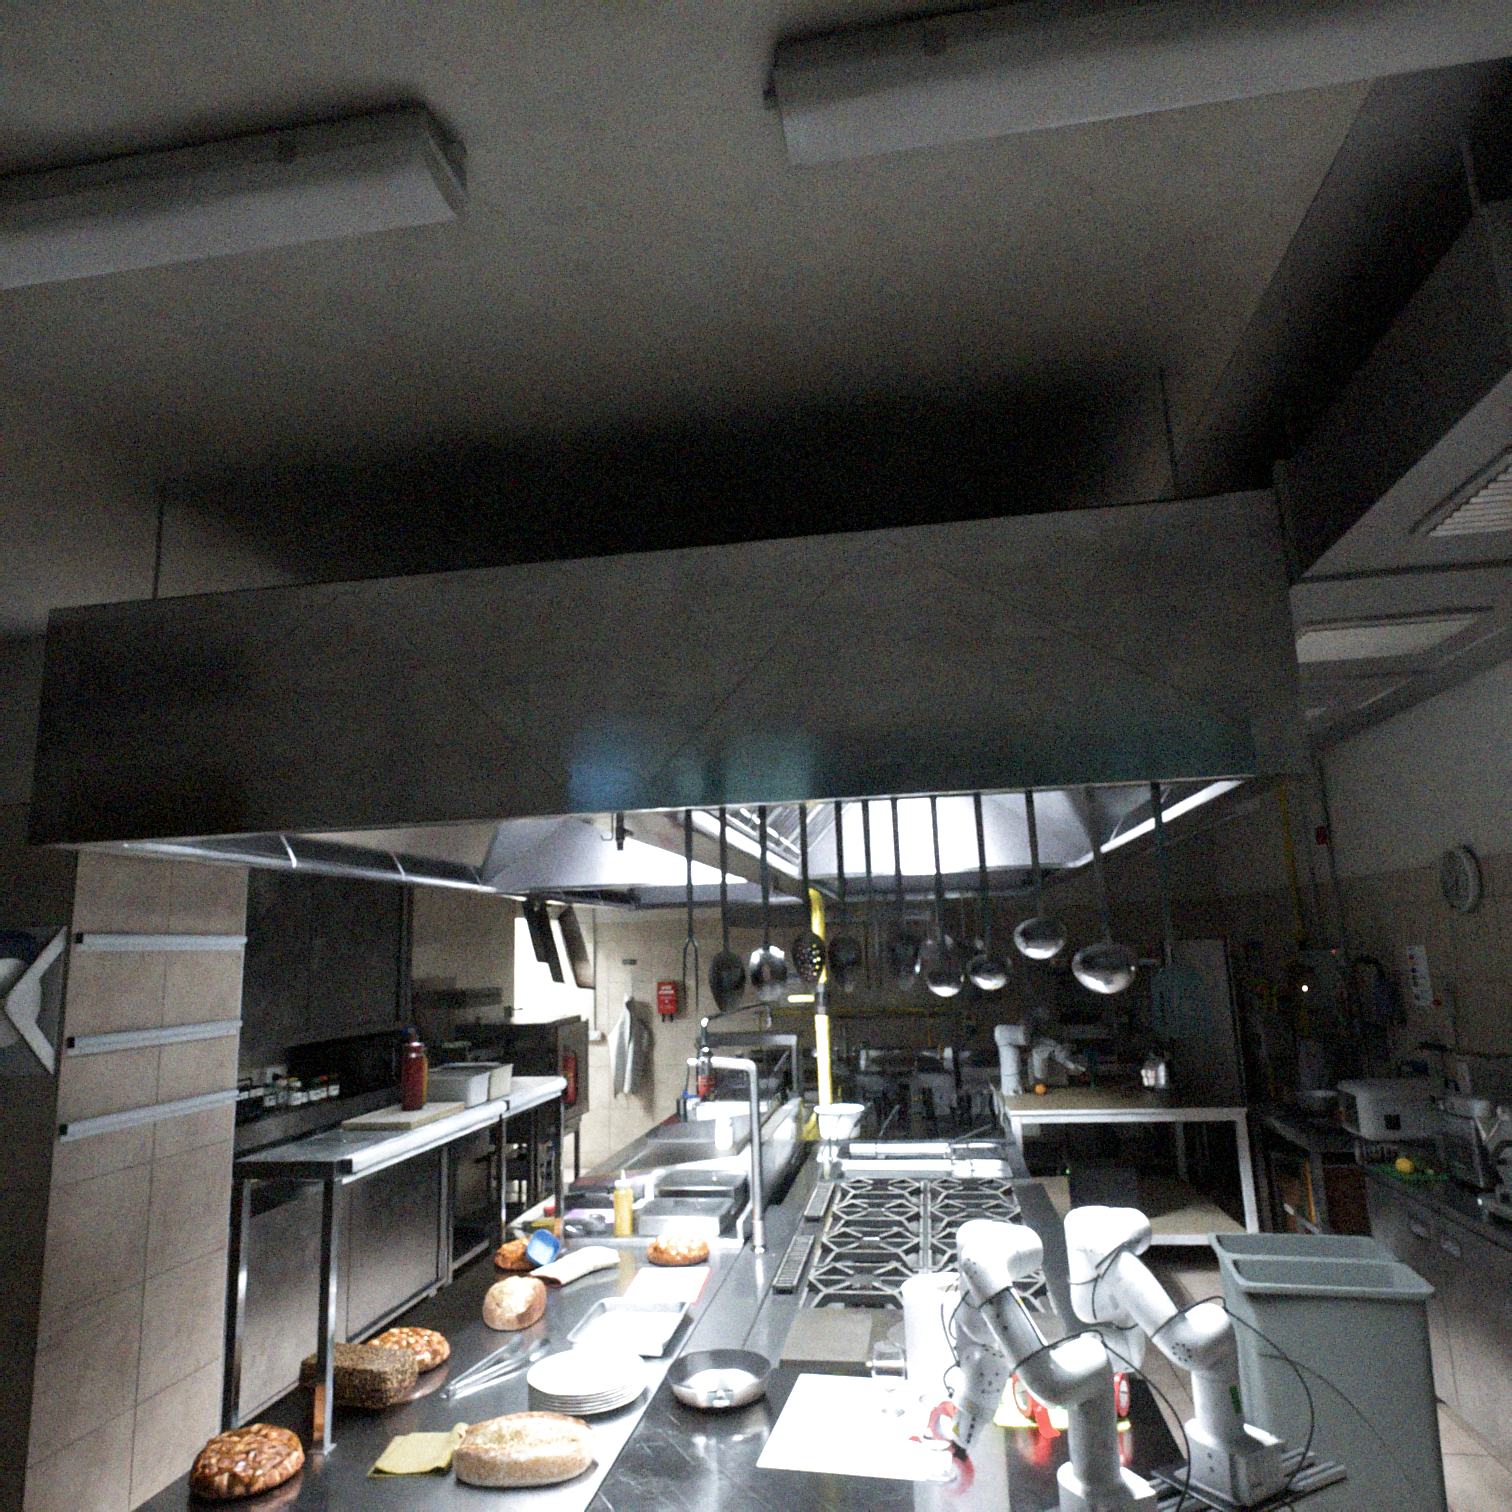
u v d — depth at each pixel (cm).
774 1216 382.0
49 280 150.4
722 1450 205.4
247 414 204.7
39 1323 293.6
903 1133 532.6
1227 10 115.7
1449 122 140.7
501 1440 197.4
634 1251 345.1
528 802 190.4
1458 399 144.2
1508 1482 347.6
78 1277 307.8
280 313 173.4
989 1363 183.8
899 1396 227.0
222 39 121.9
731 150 141.5
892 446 227.1
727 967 184.2
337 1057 537.4
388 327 178.2
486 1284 315.6
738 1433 212.4
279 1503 191.1
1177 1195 652.2
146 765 205.1
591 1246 352.8
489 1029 713.9
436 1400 233.5
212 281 164.7
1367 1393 282.9
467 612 199.3
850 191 150.0
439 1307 296.1
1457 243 141.9
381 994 565.3
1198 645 175.5
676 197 150.0
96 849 216.0
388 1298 504.1
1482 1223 342.9
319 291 168.1
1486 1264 339.2
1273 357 196.7
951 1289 232.0
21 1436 288.3
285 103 131.2
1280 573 175.2
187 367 188.0
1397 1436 279.9
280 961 475.3
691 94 132.1
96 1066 319.4
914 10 121.3
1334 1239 335.4
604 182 146.6
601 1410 220.7
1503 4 112.9
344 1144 239.6
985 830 385.4
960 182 149.0
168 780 203.7
